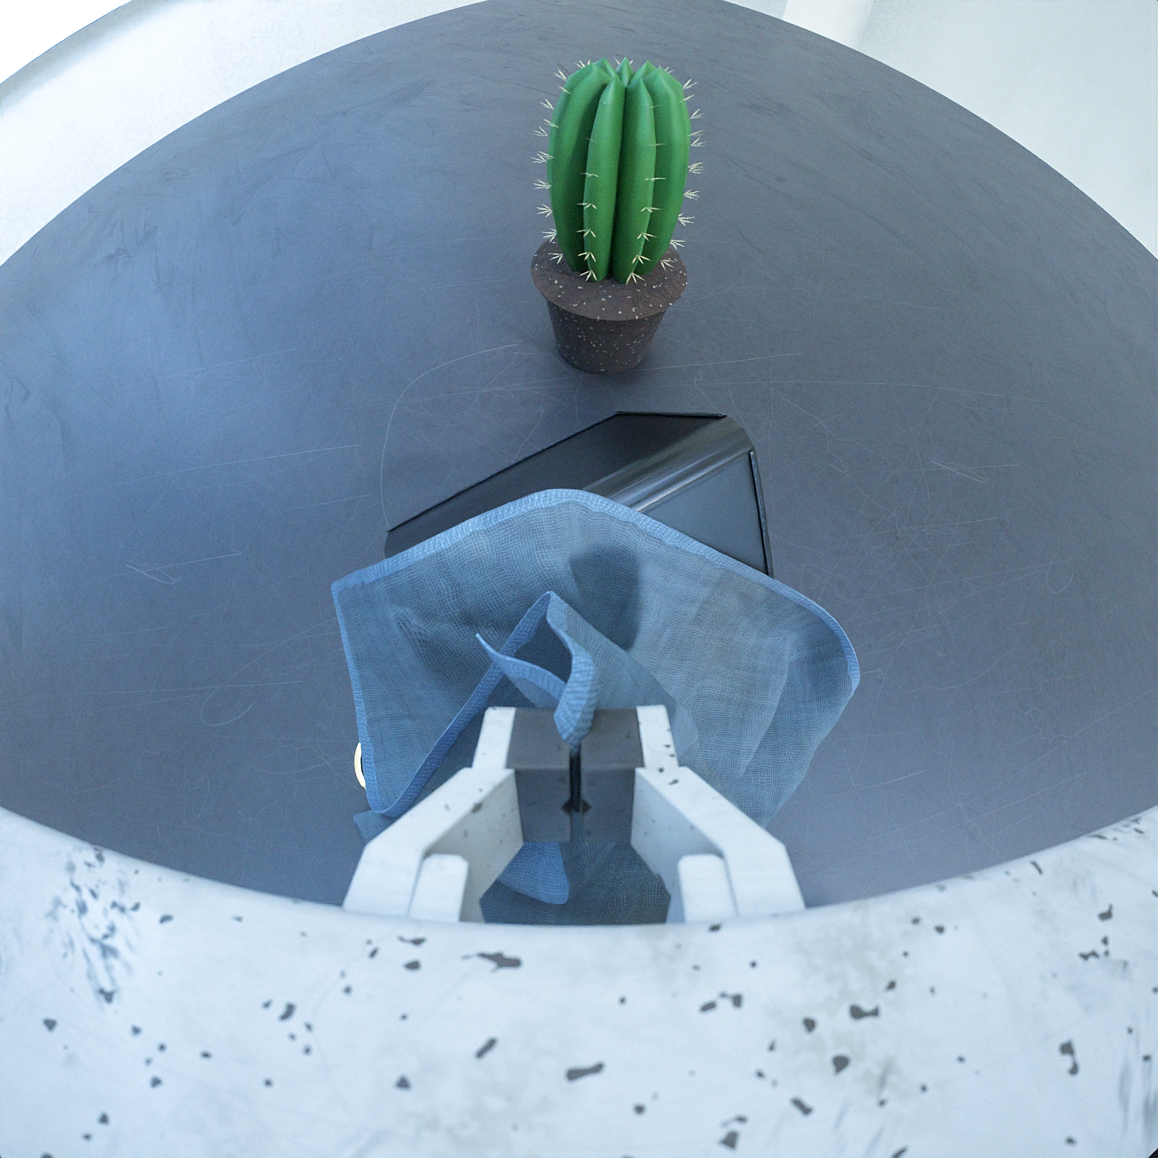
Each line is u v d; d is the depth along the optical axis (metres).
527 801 0.077
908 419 0.239
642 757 0.075
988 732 0.188
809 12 0.598
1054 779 0.179
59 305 0.276
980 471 0.231
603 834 0.080
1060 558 0.216
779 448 0.230
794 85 0.390
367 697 0.178
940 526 0.220
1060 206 0.363
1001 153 0.392
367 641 0.169
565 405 0.235
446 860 0.057
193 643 0.195
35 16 0.180
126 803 0.171
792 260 0.277
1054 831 0.171
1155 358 0.287
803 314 0.260
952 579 0.211
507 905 0.160
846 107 0.379
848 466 0.228
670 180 0.147
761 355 0.248
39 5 0.174
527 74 0.370
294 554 0.209
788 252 0.279
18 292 0.291
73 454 0.228
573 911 0.154
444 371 0.241
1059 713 0.190
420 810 0.065
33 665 0.187
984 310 0.276
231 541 0.211
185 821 0.171
